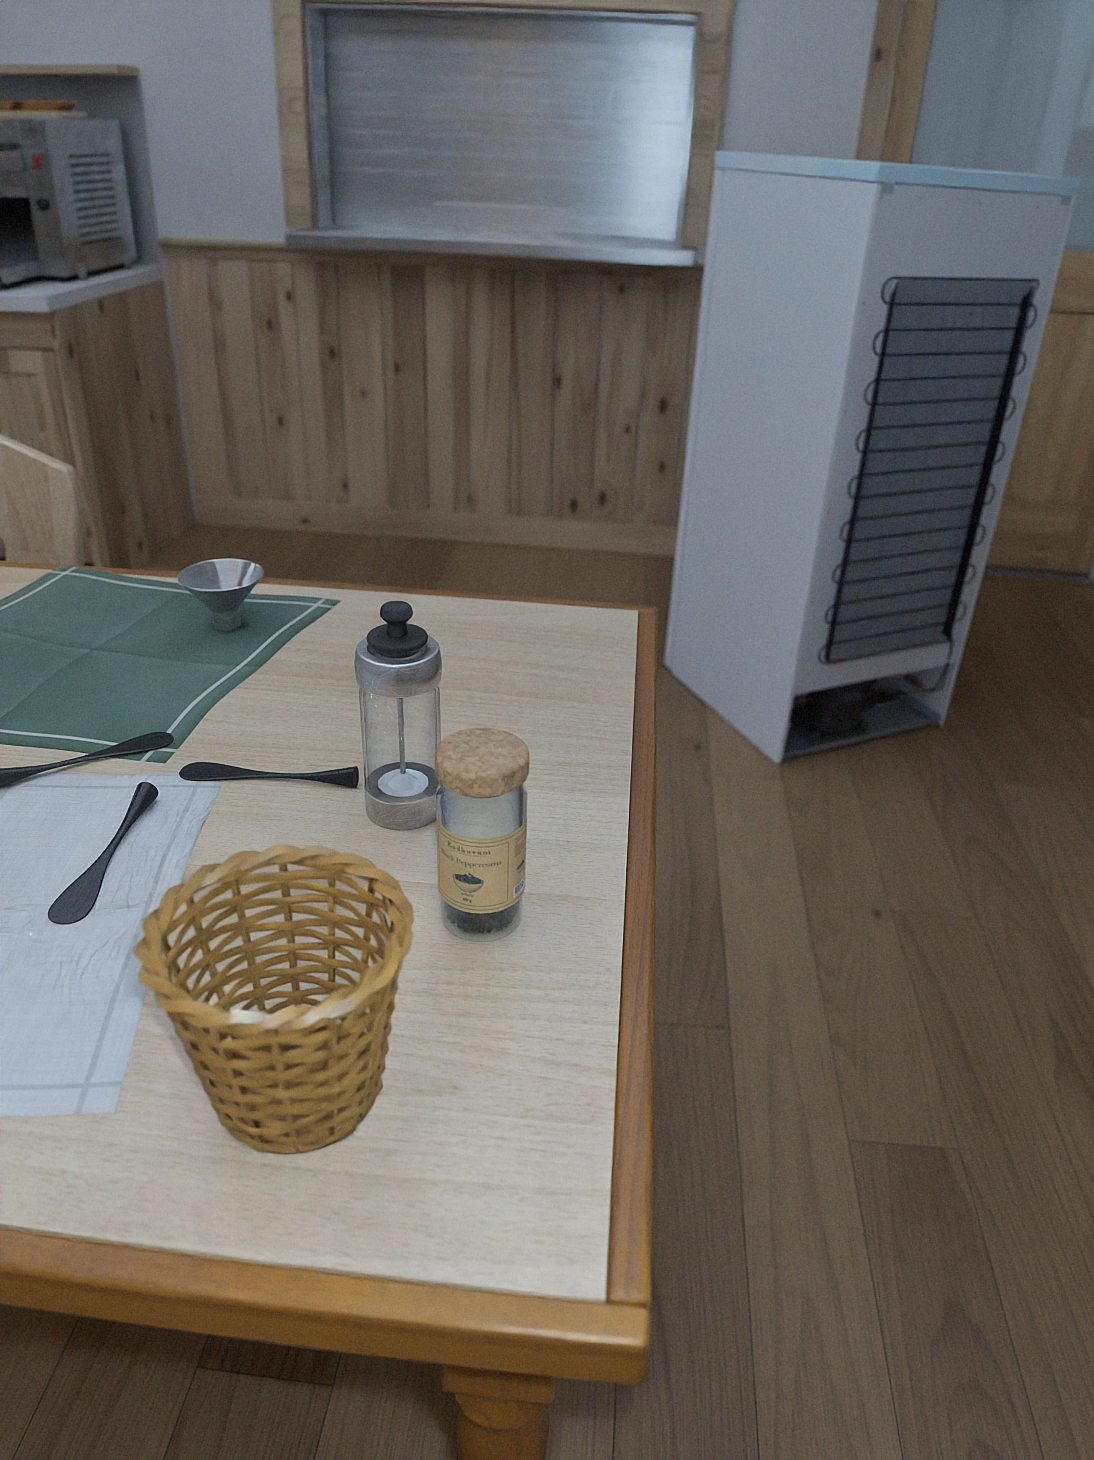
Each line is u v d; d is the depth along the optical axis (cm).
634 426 322.2
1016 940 182.6
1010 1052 159.4
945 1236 131.3
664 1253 128.1
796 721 241.9
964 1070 155.9
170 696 94.7
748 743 238.9
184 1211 50.0
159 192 299.4
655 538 339.7
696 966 173.9
